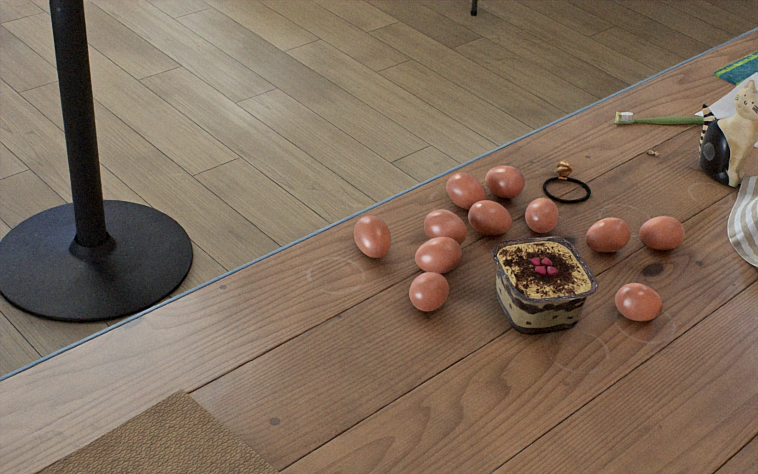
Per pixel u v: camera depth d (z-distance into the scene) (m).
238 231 3.079
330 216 3.178
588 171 1.516
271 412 1.094
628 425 1.126
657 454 1.097
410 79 3.894
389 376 1.152
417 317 1.233
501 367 1.179
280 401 1.108
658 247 1.364
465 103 3.791
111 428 1.058
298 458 1.050
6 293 2.759
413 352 1.185
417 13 4.340
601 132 1.606
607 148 1.571
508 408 1.130
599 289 1.305
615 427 1.122
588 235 1.351
